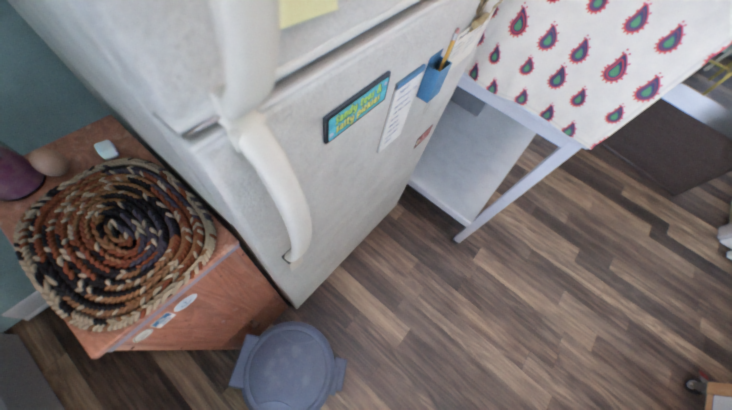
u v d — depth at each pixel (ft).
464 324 4.277
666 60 1.779
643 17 1.737
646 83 1.908
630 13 1.760
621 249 5.235
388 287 4.422
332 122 1.204
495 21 2.274
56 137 2.715
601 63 2.011
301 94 0.965
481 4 1.691
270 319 3.696
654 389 4.127
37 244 1.386
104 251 1.411
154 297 1.334
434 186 4.521
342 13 0.863
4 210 1.486
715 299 4.947
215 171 0.884
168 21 0.526
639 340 4.451
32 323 3.686
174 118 0.673
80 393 3.399
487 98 2.817
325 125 1.186
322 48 0.896
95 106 2.797
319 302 4.201
